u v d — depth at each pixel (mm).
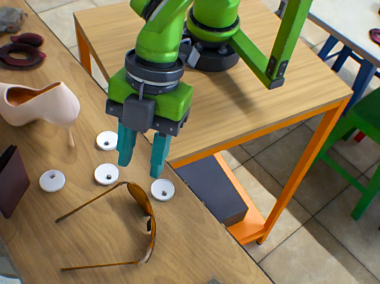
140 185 675
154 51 428
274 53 818
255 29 1115
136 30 1056
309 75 1018
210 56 952
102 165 682
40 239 599
